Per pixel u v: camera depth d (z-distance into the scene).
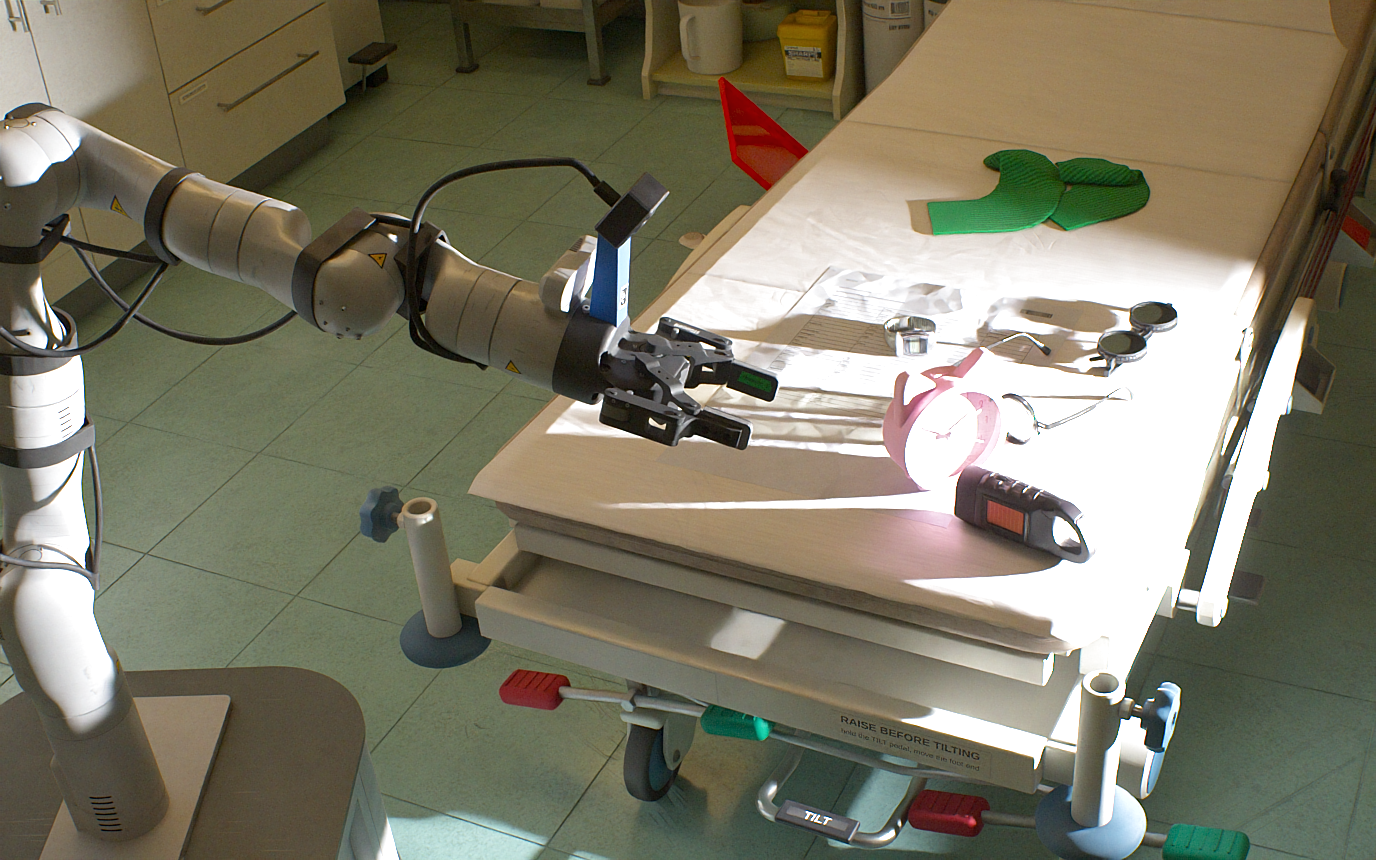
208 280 3.403
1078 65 2.385
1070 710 1.484
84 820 1.690
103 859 1.671
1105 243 1.956
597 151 3.741
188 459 2.854
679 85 3.947
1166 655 2.233
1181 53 2.374
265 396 3.002
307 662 2.386
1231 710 2.134
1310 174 2.092
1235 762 2.058
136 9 3.198
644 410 1.215
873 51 3.703
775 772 1.940
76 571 1.550
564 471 1.670
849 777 2.108
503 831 2.084
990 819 1.820
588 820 2.088
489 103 4.035
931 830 1.847
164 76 3.309
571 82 4.096
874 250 1.990
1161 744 1.339
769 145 3.249
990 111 2.294
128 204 1.364
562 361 1.254
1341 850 1.921
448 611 1.719
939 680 1.576
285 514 2.693
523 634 1.680
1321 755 2.051
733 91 3.316
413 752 2.215
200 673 1.918
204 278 3.412
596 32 3.993
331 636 2.429
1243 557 2.385
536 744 2.208
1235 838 1.683
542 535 1.685
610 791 2.126
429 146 3.855
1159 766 1.778
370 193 3.672
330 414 2.931
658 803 2.101
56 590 1.522
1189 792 2.025
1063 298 1.861
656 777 2.066
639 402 1.219
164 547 2.647
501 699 2.093
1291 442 2.605
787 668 1.568
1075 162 2.130
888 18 3.636
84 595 1.546
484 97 4.070
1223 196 2.032
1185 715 2.136
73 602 1.533
